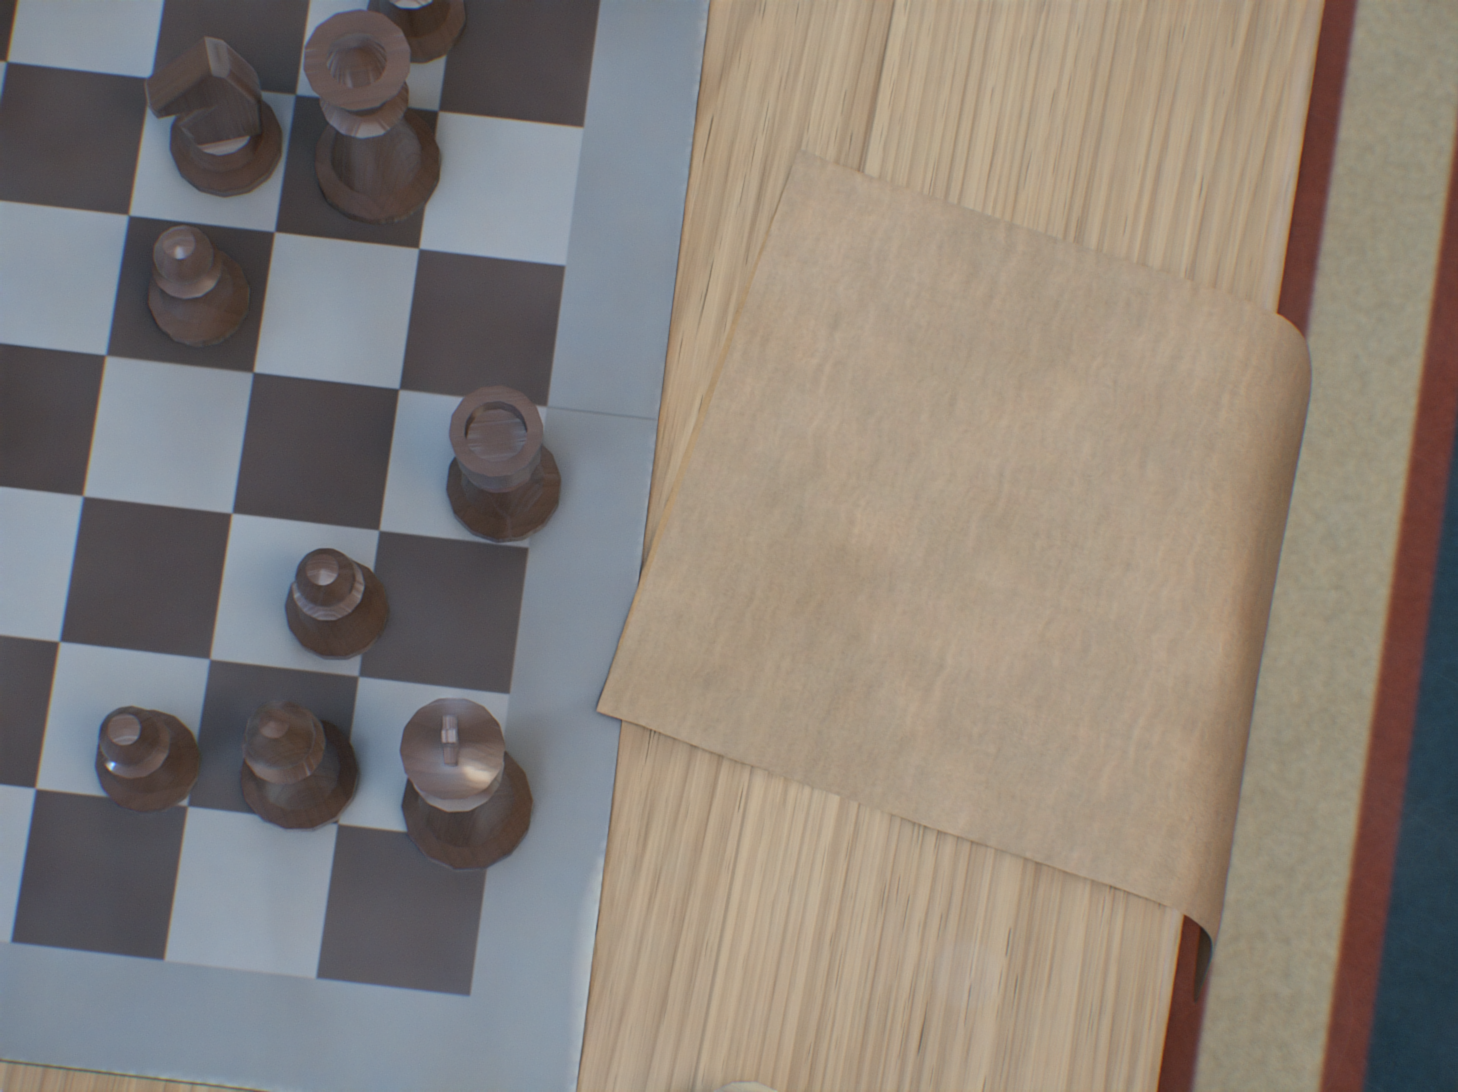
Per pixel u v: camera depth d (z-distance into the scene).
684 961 0.786
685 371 0.819
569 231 0.823
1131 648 0.802
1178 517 0.809
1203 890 0.796
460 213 0.823
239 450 0.809
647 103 0.831
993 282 0.824
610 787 0.791
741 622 0.803
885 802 0.794
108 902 0.783
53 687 0.795
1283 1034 1.208
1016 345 0.820
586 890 0.786
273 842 0.787
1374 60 1.294
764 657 0.801
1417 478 1.257
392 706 0.795
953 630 0.804
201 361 0.814
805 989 0.785
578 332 0.817
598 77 0.832
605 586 0.802
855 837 0.794
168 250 0.779
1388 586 1.247
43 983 0.779
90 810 0.788
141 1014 0.778
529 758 0.793
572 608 0.801
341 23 0.764
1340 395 1.263
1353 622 1.244
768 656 0.801
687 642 0.800
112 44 0.832
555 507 0.804
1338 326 1.270
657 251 0.822
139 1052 0.776
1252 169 0.833
